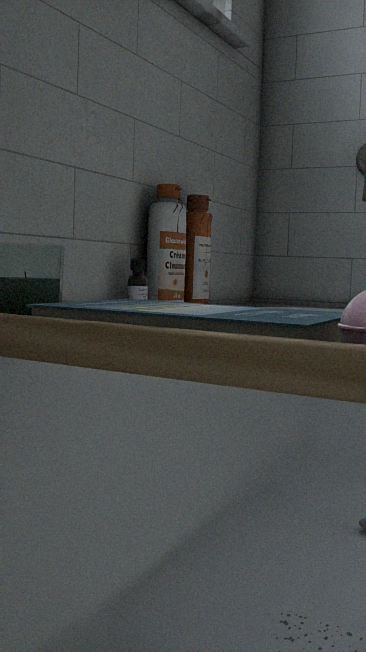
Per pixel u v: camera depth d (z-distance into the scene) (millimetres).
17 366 728
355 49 1385
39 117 830
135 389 951
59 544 784
